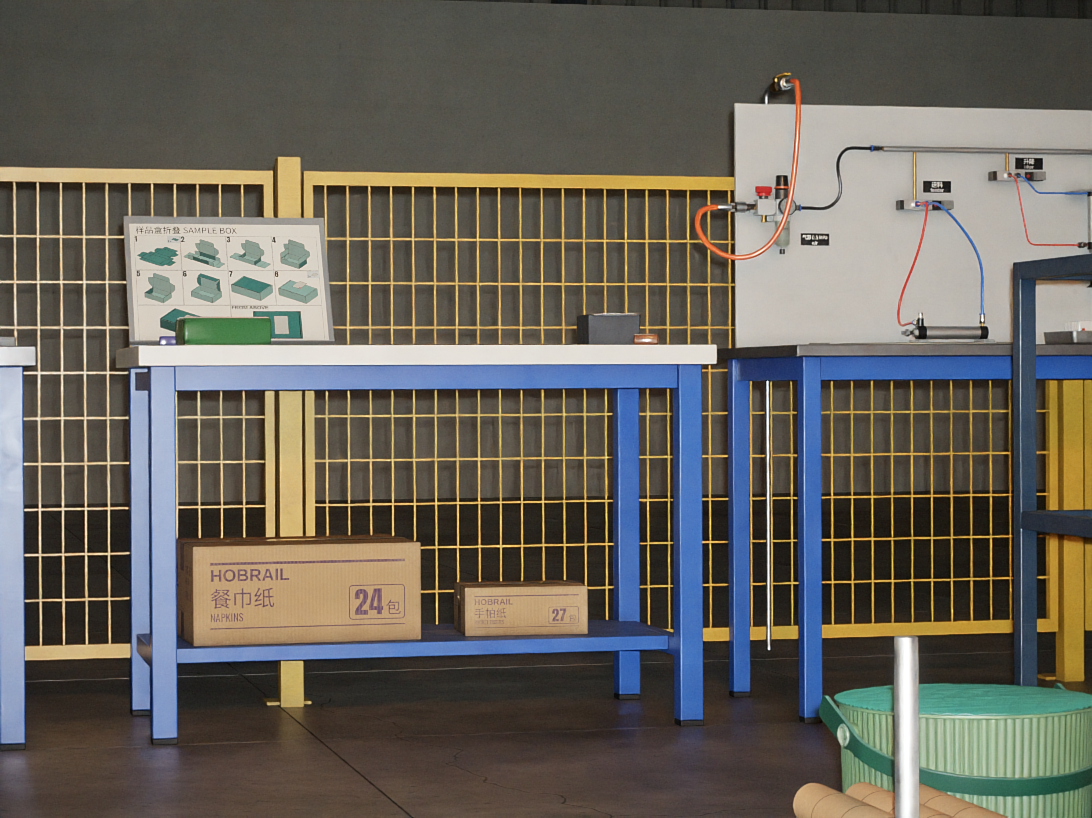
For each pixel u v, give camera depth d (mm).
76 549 12095
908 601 8946
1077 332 5889
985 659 7046
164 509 5437
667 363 5654
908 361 5788
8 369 5364
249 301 5936
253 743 5455
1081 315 6408
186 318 5467
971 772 3116
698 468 5696
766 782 4882
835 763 5123
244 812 4568
